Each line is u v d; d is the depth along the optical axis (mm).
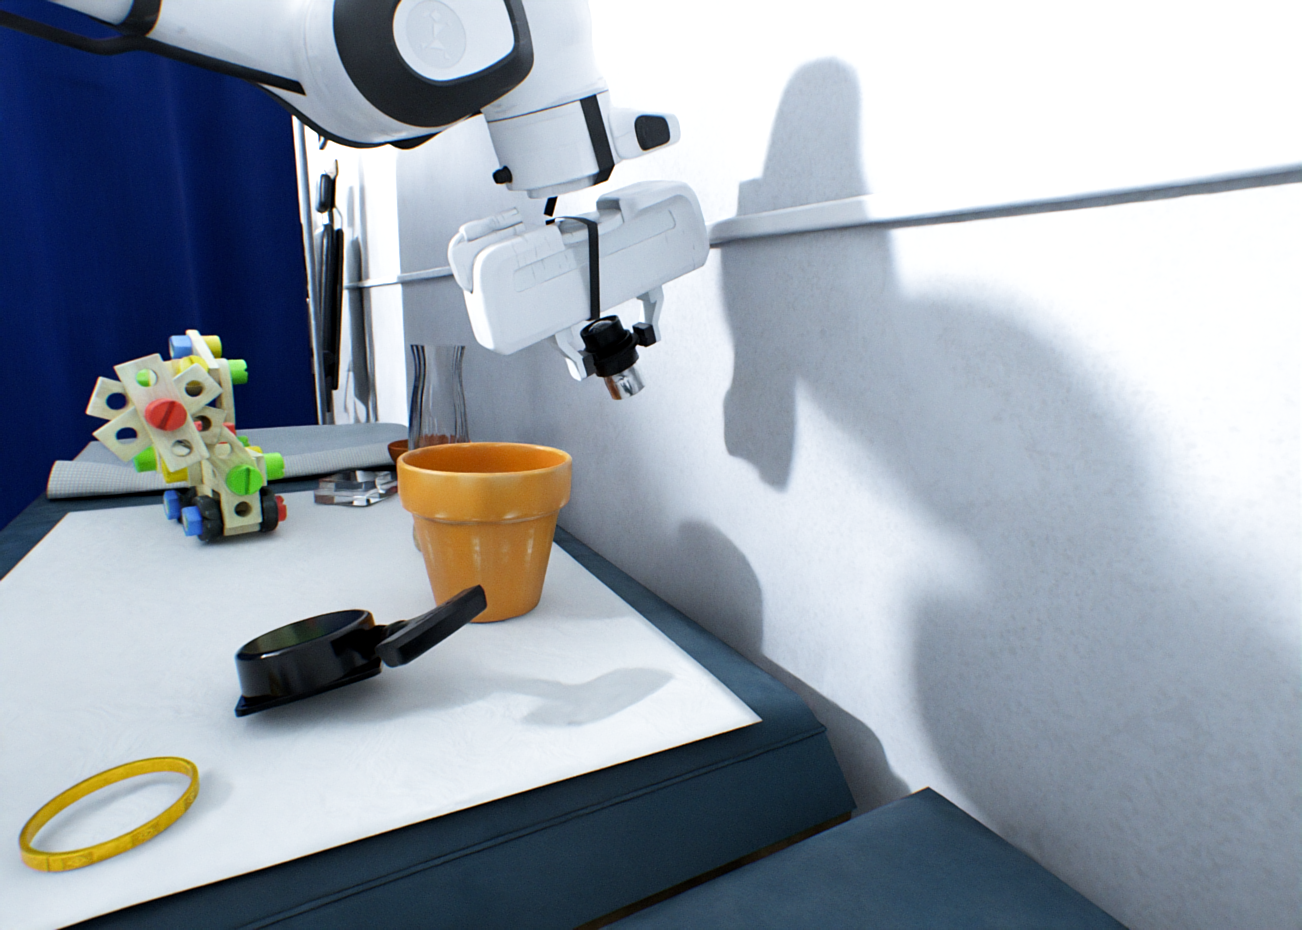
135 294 1407
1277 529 307
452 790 395
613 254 550
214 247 1566
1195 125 321
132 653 541
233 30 447
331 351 2524
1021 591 413
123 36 414
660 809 436
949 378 445
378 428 1395
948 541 456
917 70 446
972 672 447
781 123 560
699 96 654
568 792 417
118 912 325
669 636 584
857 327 509
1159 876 361
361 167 2401
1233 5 307
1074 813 396
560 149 481
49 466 1290
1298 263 294
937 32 431
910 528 482
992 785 441
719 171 637
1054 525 393
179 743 432
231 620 599
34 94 1256
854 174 499
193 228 1527
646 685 505
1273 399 304
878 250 486
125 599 639
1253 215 305
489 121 503
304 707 472
